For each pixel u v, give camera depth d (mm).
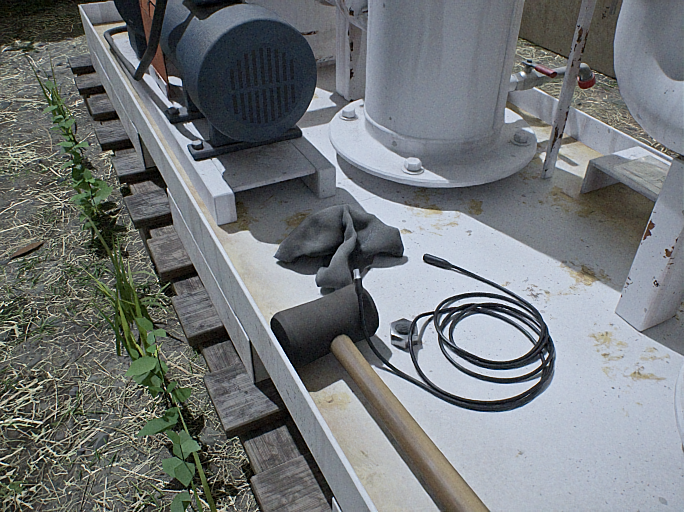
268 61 793
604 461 564
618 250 827
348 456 566
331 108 1191
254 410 749
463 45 829
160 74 1118
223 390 774
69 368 978
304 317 626
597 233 859
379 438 582
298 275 778
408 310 727
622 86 619
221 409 750
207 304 903
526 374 641
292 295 747
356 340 657
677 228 618
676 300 697
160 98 1099
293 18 1302
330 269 740
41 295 1119
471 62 846
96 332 1044
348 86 1197
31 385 950
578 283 770
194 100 826
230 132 834
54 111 1725
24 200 1378
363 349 675
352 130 1019
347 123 1041
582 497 535
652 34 573
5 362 987
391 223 874
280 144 959
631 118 1759
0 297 1114
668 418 604
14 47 2196
